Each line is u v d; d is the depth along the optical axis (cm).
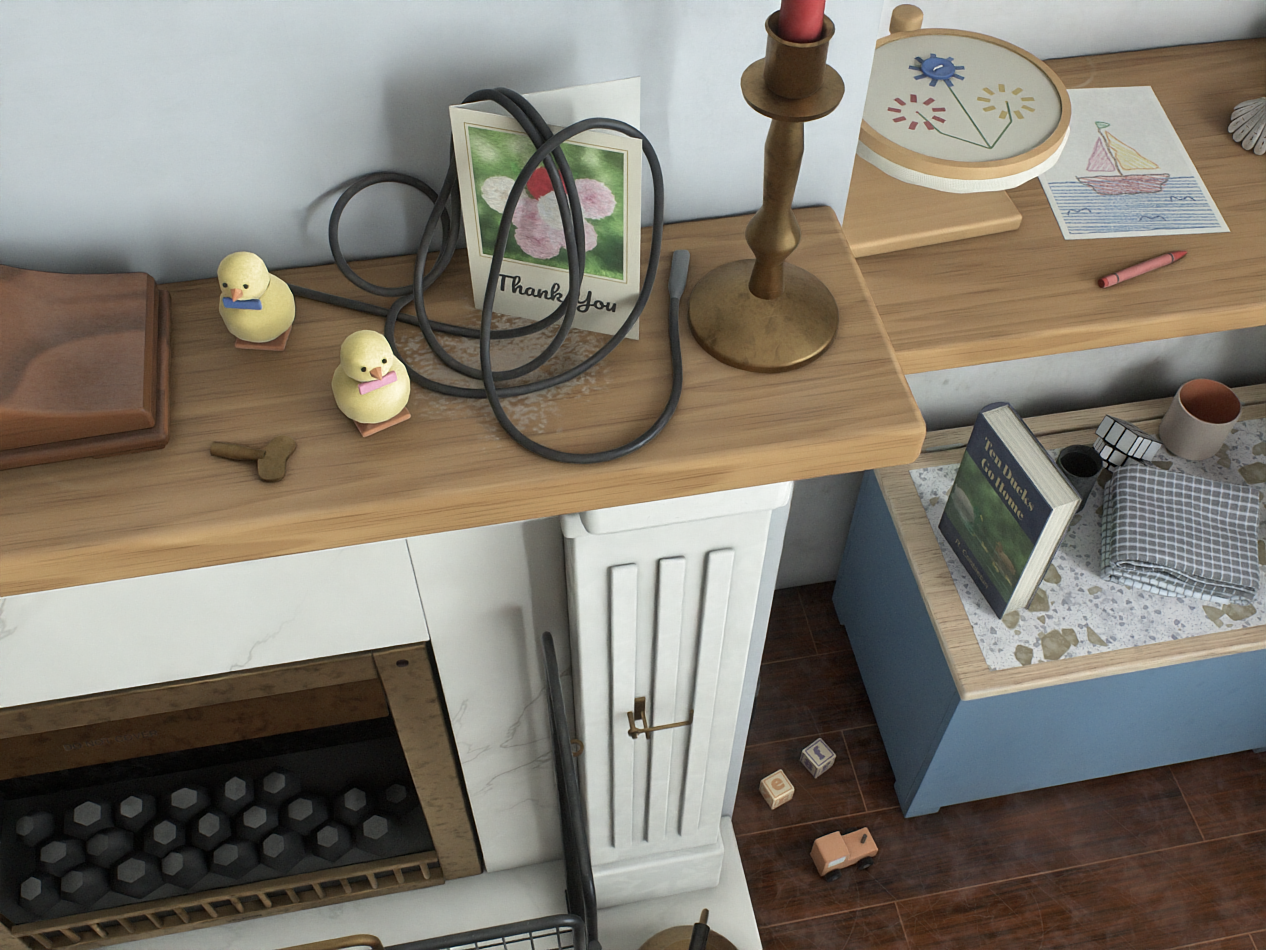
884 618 169.8
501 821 151.6
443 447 70.6
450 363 73.8
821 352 75.2
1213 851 171.8
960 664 143.9
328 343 75.4
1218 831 173.6
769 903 166.4
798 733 181.6
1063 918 165.9
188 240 76.7
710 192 81.7
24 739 115.1
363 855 156.4
